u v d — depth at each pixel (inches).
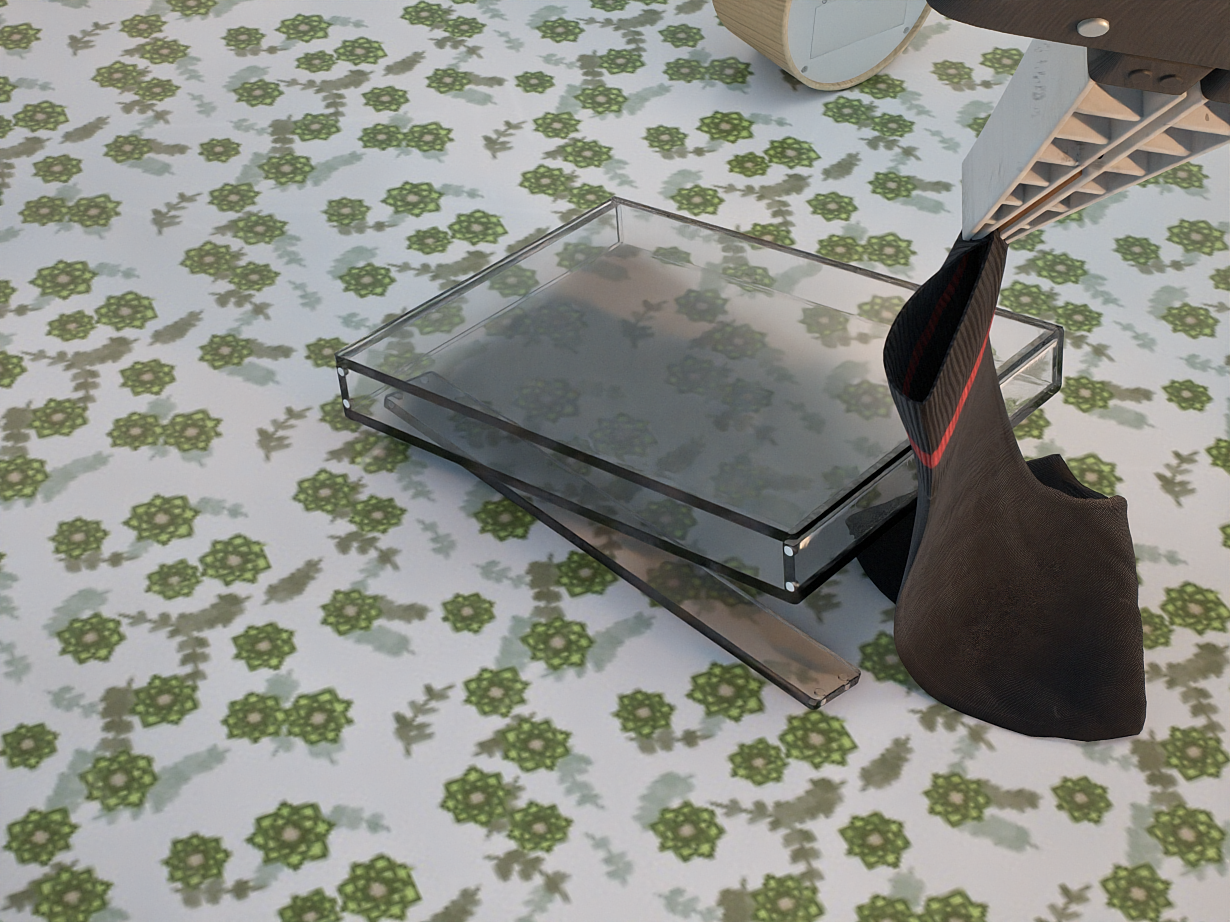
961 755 23.15
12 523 25.41
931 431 18.95
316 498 25.91
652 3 35.15
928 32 34.73
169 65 33.24
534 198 30.83
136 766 22.68
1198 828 22.50
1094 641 23.95
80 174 30.93
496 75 33.32
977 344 19.46
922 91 33.36
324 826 22.16
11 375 27.47
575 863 21.90
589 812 22.40
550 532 25.59
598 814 22.39
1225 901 21.80
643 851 22.04
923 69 33.86
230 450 26.51
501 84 33.12
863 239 30.32
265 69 33.24
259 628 24.25
